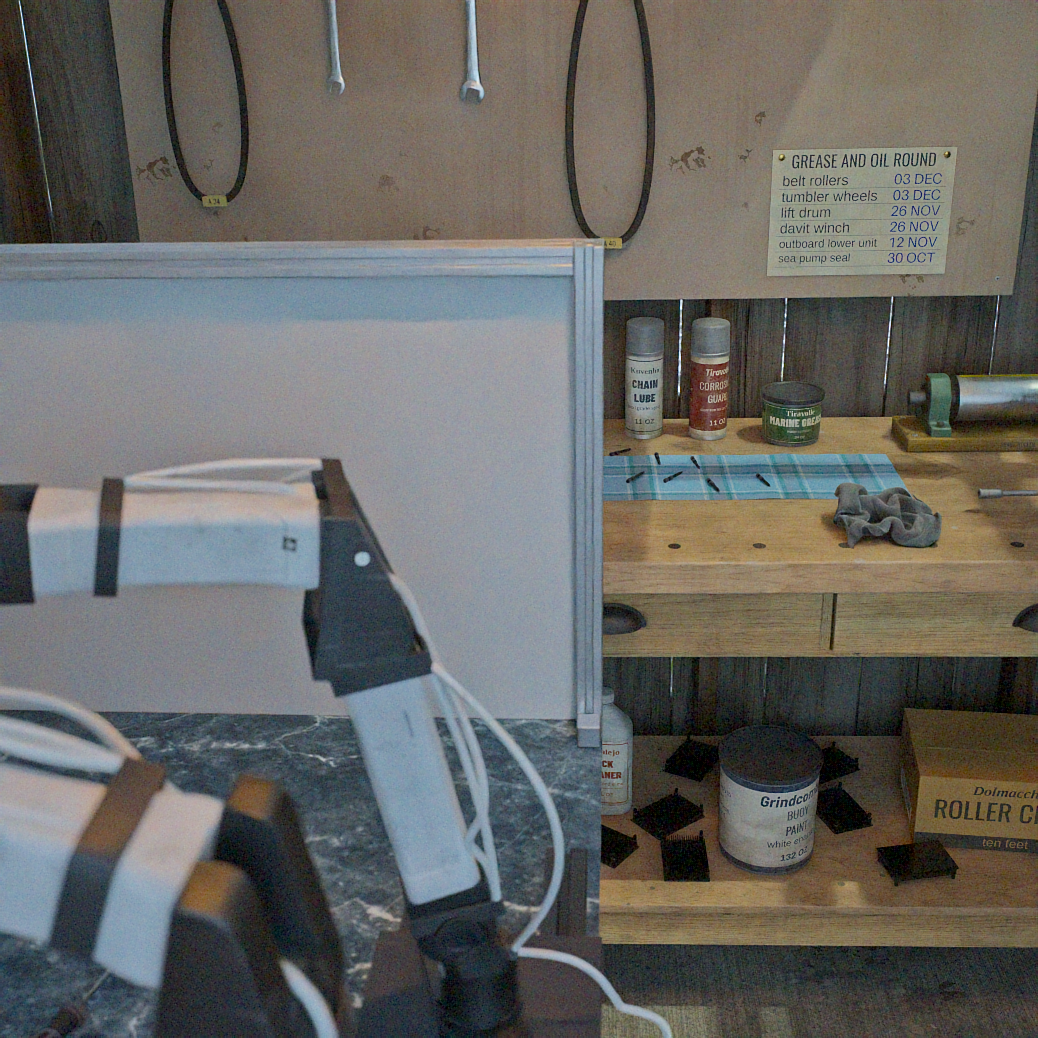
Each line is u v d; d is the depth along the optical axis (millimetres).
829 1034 2255
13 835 534
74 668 1630
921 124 2228
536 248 1364
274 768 1528
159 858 534
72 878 526
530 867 1354
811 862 2282
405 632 910
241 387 1476
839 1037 2249
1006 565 1869
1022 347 2473
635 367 2311
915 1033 2253
